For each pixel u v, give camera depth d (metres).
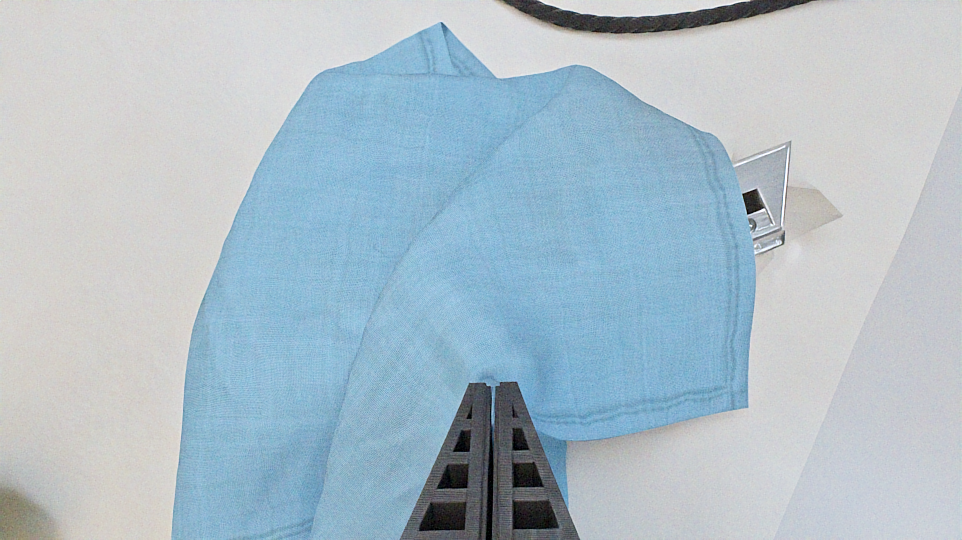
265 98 0.220
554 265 0.184
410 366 0.169
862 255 0.210
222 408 0.184
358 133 0.198
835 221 0.211
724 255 0.188
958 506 0.202
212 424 0.185
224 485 0.186
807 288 0.210
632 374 0.189
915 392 0.207
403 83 0.199
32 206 0.215
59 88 0.221
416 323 0.168
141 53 0.223
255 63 0.222
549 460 0.201
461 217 0.180
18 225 0.214
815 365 0.207
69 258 0.212
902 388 0.207
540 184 0.188
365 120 0.198
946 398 0.206
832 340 0.208
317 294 0.183
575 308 0.184
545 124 0.195
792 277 0.211
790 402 0.205
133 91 0.221
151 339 0.209
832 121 0.217
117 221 0.214
